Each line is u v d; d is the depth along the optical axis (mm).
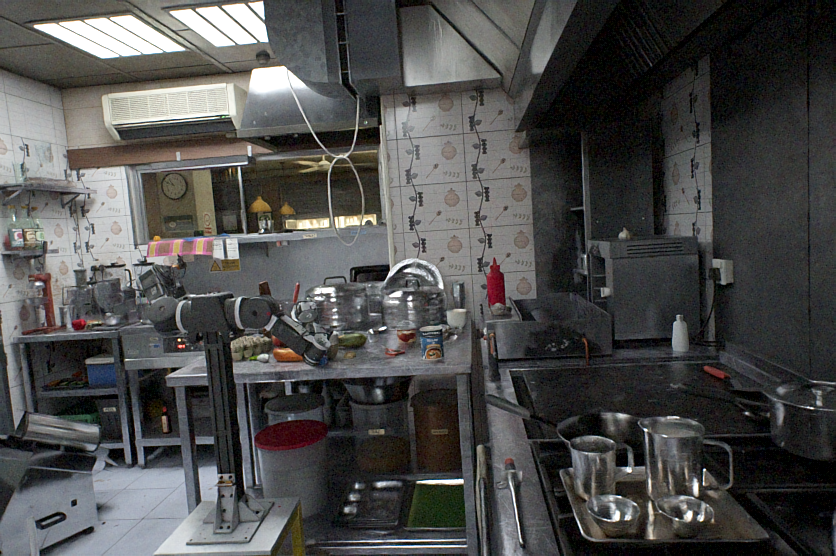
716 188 2059
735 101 1883
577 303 2425
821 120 1441
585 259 2876
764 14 1680
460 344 2250
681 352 1997
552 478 1163
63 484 2609
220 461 1769
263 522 1780
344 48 2724
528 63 2247
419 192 3121
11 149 3551
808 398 1101
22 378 3524
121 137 3836
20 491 2468
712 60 2035
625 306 2161
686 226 2369
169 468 3431
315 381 3827
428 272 3141
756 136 1761
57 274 3867
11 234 3421
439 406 2621
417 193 3123
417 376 3222
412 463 2780
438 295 2682
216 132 3819
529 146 2953
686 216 2363
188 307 1715
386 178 3127
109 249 4093
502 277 2271
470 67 2799
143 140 3927
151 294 1794
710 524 845
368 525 2221
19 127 3625
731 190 1945
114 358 3413
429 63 2816
